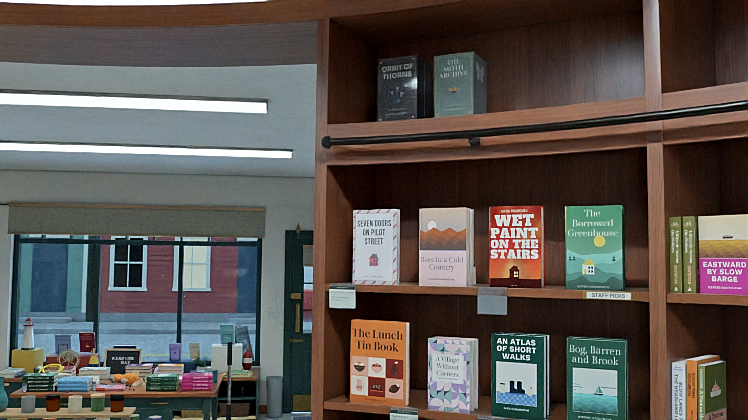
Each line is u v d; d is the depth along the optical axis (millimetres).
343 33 2373
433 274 2124
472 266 2141
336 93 2321
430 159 2134
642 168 2135
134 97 4149
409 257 2475
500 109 2359
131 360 7361
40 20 2365
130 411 4022
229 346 5978
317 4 2303
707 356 1782
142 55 2729
